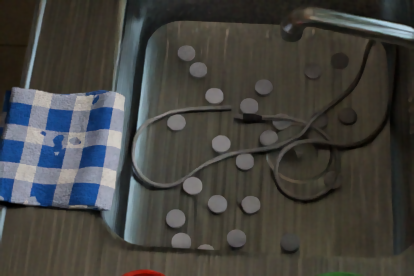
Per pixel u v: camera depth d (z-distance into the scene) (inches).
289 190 46.77
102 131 40.26
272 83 49.87
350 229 45.61
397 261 37.71
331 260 37.80
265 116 48.47
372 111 48.86
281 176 47.13
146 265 37.85
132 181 46.73
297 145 48.36
